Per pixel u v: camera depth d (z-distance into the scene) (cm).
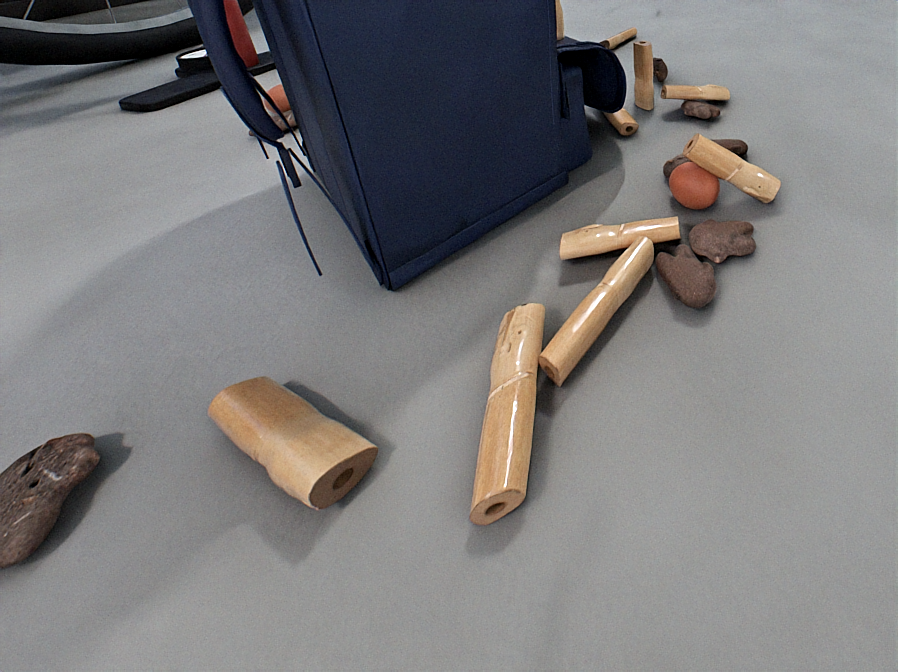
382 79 27.1
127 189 42.6
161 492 21.4
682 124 55.8
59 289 32.0
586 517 20.8
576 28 93.6
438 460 22.8
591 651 17.1
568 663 16.8
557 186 42.3
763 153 49.8
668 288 32.8
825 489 21.9
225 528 20.3
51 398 25.3
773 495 21.6
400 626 17.6
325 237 37.1
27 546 18.9
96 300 31.2
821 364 27.6
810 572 19.2
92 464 21.6
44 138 50.9
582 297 32.0
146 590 18.4
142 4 107.7
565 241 33.7
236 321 29.9
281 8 27.9
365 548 19.7
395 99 28.0
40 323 29.6
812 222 39.5
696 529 20.4
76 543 19.7
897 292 32.7
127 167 45.9
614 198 42.2
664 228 35.5
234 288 32.3
